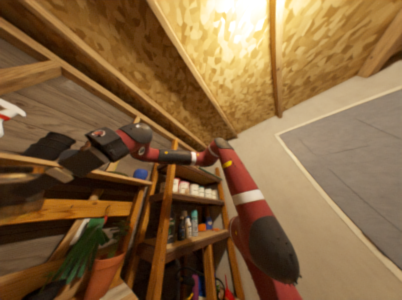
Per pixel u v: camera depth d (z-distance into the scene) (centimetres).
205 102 118.1
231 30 73.4
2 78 58.3
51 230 54.2
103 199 72.0
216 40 77.0
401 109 79.8
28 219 46.2
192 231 83.4
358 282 65.2
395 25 78.4
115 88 104.3
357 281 65.4
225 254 109.9
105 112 96.7
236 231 34.4
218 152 43.5
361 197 73.0
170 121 131.2
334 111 99.4
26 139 59.5
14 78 61.0
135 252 64.1
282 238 24.6
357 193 74.3
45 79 74.4
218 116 135.4
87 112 85.6
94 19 70.5
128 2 65.1
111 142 24.5
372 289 63.0
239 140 158.6
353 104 94.1
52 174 17.3
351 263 67.7
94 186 62.5
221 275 105.5
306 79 101.2
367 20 76.6
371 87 93.1
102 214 61.8
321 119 102.7
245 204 29.8
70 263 46.8
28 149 47.4
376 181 72.5
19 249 48.4
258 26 72.7
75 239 53.0
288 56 86.3
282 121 126.6
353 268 67.0
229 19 69.8
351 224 71.5
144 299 70.5
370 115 85.8
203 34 74.5
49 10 69.8
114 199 76.5
